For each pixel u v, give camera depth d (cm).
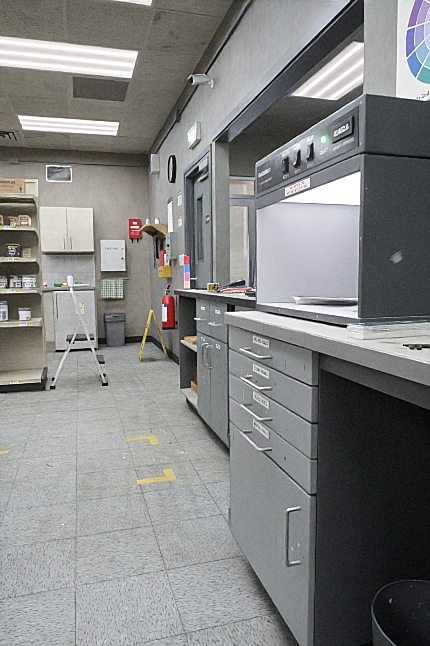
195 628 132.8
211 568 160.6
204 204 426.8
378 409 107.7
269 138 614.4
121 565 162.7
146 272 715.8
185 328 368.2
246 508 147.5
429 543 116.1
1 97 469.7
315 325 112.7
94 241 689.8
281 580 122.5
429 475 113.9
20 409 359.1
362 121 95.5
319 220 160.6
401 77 153.6
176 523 190.6
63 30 343.3
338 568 109.1
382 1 161.6
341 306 137.2
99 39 357.8
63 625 134.2
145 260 713.6
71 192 674.0
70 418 335.1
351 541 109.3
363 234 97.3
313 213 159.7
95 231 688.8
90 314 638.2
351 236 164.7
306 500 106.8
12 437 295.7
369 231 97.7
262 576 136.0
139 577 156.1
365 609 112.6
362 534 110.0
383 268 99.5
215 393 266.7
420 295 102.9
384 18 161.1
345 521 108.3
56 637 129.6
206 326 279.9
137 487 223.8
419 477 113.1
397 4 154.2
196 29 345.2
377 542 111.5
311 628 108.9
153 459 258.2
